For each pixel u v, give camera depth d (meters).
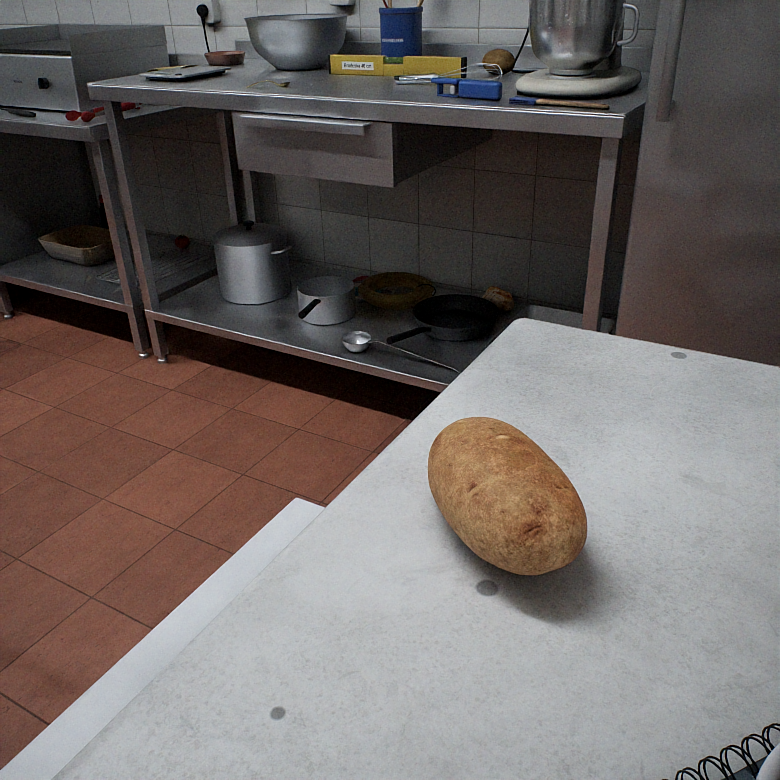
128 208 2.271
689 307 1.459
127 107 2.365
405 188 2.478
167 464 2.011
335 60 2.071
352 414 2.211
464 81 1.625
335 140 1.765
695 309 1.454
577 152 2.143
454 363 2.048
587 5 1.496
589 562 0.430
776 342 1.405
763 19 1.197
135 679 0.390
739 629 0.384
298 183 2.691
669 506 0.472
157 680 0.368
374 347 2.149
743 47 1.227
